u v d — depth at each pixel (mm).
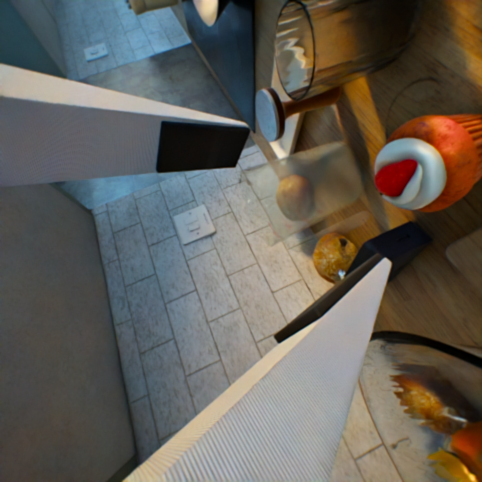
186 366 438
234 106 694
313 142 380
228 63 585
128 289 506
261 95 260
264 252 518
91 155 54
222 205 575
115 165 60
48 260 375
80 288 424
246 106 587
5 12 646
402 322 349
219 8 396
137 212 584
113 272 525
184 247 537
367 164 288
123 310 489
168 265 522
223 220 558
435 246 244
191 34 808
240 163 624
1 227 316
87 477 287
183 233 541
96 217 587
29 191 399
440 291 261
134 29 938
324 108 321
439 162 152
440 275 253
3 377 243
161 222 568
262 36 396
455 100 178
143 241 550
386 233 252
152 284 507
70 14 1028
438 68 180
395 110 226
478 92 163
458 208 207
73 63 872
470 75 164
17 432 235
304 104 272
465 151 146
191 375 431
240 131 74
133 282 512
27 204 381
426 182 160
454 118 160
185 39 882
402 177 170
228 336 454
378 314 403
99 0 1061
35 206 398
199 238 536
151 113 56
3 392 238
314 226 504
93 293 456
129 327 474
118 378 423
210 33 621
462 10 154
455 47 165
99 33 945
